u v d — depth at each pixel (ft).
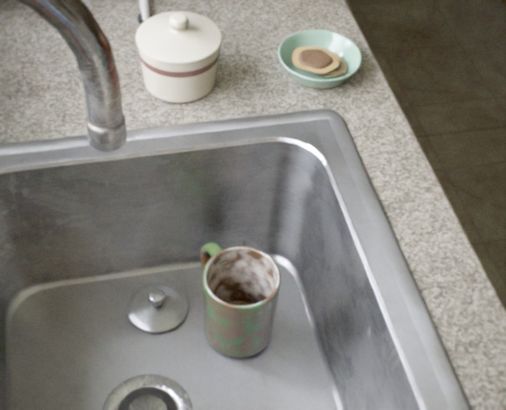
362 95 3.020
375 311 2.421
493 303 2.404
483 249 6.362
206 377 2.831
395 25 8.332
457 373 2.238
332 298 2.798
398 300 2.386
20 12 3.272
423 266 2.486
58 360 2.850
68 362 2.846
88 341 2.907
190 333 2.949
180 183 2.874
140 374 2.827
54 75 3.017
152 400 2.751
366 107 2.975
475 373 2.240
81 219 2.888
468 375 2.235
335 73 3.048
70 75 3.021
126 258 3.071
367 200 2.645
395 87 7.657
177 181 2.865
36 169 2.695
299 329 2.983
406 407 2.254
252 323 2.726
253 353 2.877
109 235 2.971
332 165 2.753
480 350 2.291
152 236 3.022
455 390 2.187
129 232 2.982
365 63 3.151
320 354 2.915
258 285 2.930
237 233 3.109
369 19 8.382
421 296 2.405
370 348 2.485
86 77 1.646
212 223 3.044
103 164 2.742
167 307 2.988
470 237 6.439
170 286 3.062
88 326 2.950
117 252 3.039
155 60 2.793
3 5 3.299
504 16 8.531
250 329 2.750
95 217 2.896
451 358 2.269
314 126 2.881
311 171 2.855
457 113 7.446
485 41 8.216
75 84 2.988
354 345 2.621
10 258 2.906
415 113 7.419
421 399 2.172
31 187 2.742
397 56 7.975
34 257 2.963
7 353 2.853
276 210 3.053
